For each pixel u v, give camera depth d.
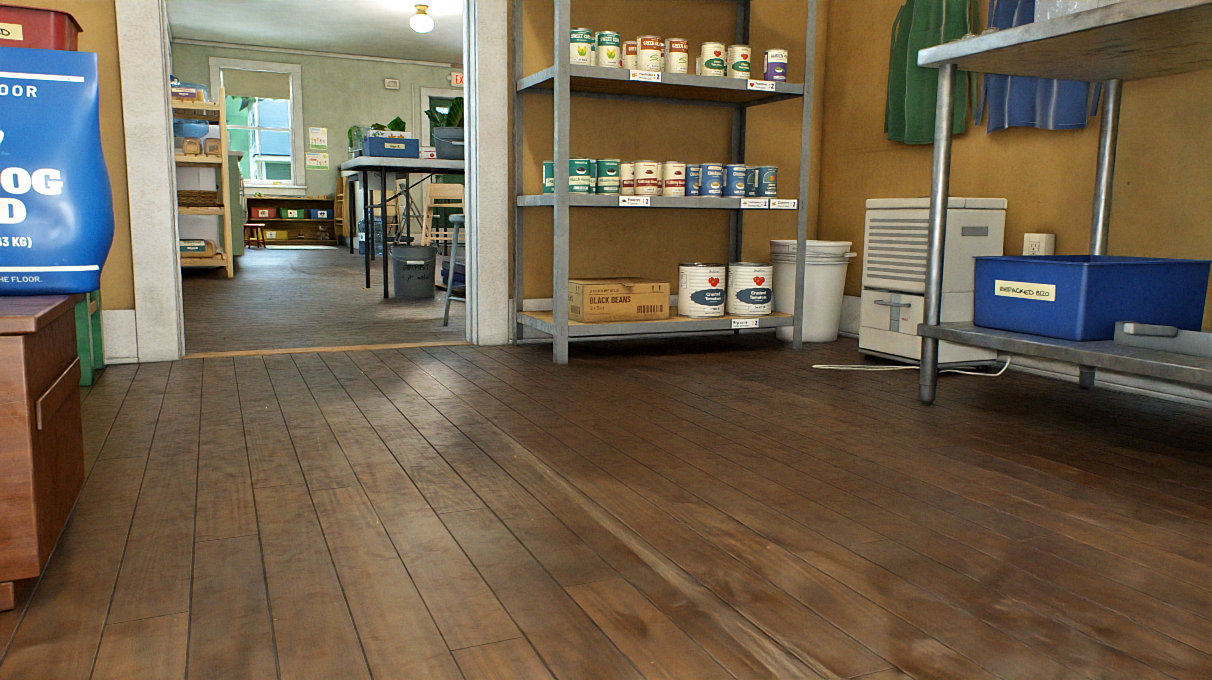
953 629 1.003
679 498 1.445
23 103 1.208
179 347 2.707
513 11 2.957
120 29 2.531
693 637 0.971
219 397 2.182
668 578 1.127
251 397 2.185
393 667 0.901
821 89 3.536
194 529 1.284
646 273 3.320
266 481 1.511
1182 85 2.260
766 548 1.234
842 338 3.397
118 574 1.127
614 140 3.202
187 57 11.206
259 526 1.297
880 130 3.251
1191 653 0.964
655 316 2.894
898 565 1.183
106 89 2.552
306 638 0.961
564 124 2.630
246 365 2.634
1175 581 1.153
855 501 1.445
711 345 3.165
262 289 5.158
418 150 4.657
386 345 3.035
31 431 1.014
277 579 1.112
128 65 2.549
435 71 12.453
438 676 0.884
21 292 1.216
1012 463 1.688
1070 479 1.591
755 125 3.433
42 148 1.201
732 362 2.802
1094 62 2.080
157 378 2.417
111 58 2.548
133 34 2.545
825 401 2.226
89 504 1.390
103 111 2.555
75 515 1.340
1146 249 2.357
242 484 1.494
